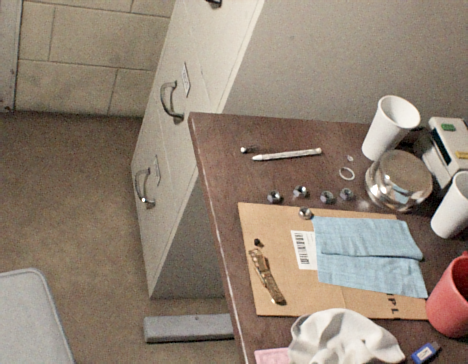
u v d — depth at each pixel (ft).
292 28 4.018
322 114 4.653
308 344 3.277
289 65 4.241
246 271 3.530
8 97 6.851
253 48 4.076
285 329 3.374
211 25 4.683
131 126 7.380
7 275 4.182
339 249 3.761
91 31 6.489
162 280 5.882
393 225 4.029
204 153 3.983
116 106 7.296
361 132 4.527
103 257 6.227
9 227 6.141
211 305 6.236
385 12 4.068
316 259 3.695
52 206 6.421
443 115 4.925
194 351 5.891
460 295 3.397
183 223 5.301
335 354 3.301
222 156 4.010
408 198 4.010
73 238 6.263
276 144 4.212
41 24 6.317
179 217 5.272
